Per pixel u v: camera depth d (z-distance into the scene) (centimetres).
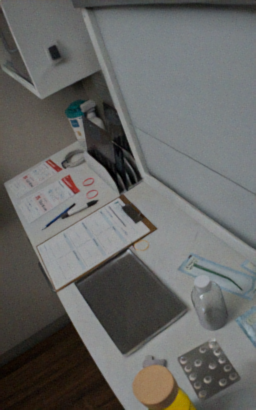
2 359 177.4
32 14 74.3
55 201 124.4
